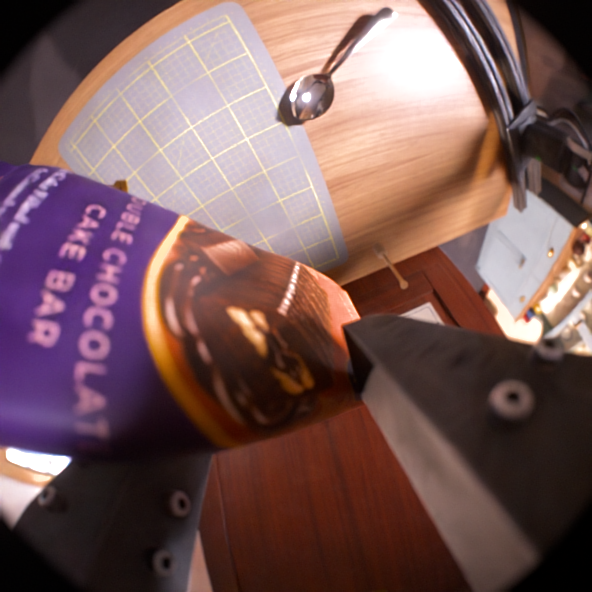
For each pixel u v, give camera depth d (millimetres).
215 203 272
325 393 52
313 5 89
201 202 266
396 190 301
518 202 303
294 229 329
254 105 185
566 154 97
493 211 348
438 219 355
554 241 764
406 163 265
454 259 1852
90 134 143
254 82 163
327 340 69
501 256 1482
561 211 633
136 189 224
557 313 1077
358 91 183
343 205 312
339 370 62
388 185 293
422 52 128
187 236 53
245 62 142
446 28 85
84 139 143
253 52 133
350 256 396
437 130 220
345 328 58
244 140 216
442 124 212
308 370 53
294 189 279
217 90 162
